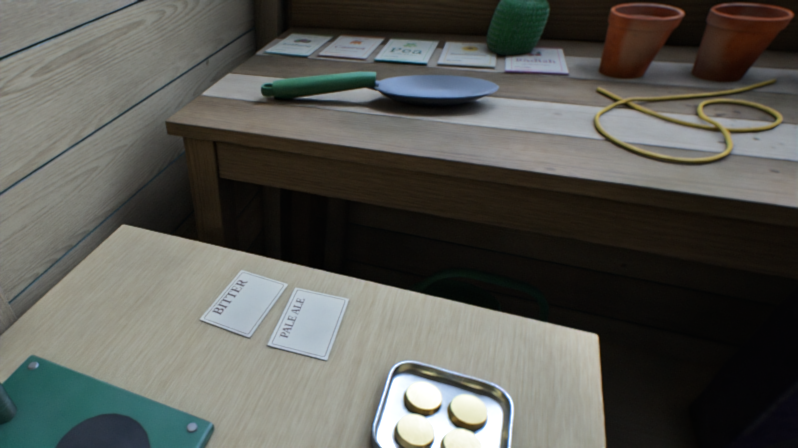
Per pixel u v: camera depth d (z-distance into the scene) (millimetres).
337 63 799
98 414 423
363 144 578
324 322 503
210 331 506
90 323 526
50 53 556
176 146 835
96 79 630
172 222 883
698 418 936
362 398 433
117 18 638
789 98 596
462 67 748
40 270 622
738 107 587
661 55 732
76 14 576
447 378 436
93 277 585
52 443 405
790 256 476
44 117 570
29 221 587
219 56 892
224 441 410
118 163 709
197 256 602
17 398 442
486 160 531
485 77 712
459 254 1219
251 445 405
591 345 460
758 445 812
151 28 704
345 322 503
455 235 1192
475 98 616
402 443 392
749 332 1042
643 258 1040
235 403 437
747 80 644
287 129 623
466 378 427
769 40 606
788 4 682
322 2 931
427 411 410
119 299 552
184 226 925
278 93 682
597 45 783
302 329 498
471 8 839
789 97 598
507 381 436
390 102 666
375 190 621
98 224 701
